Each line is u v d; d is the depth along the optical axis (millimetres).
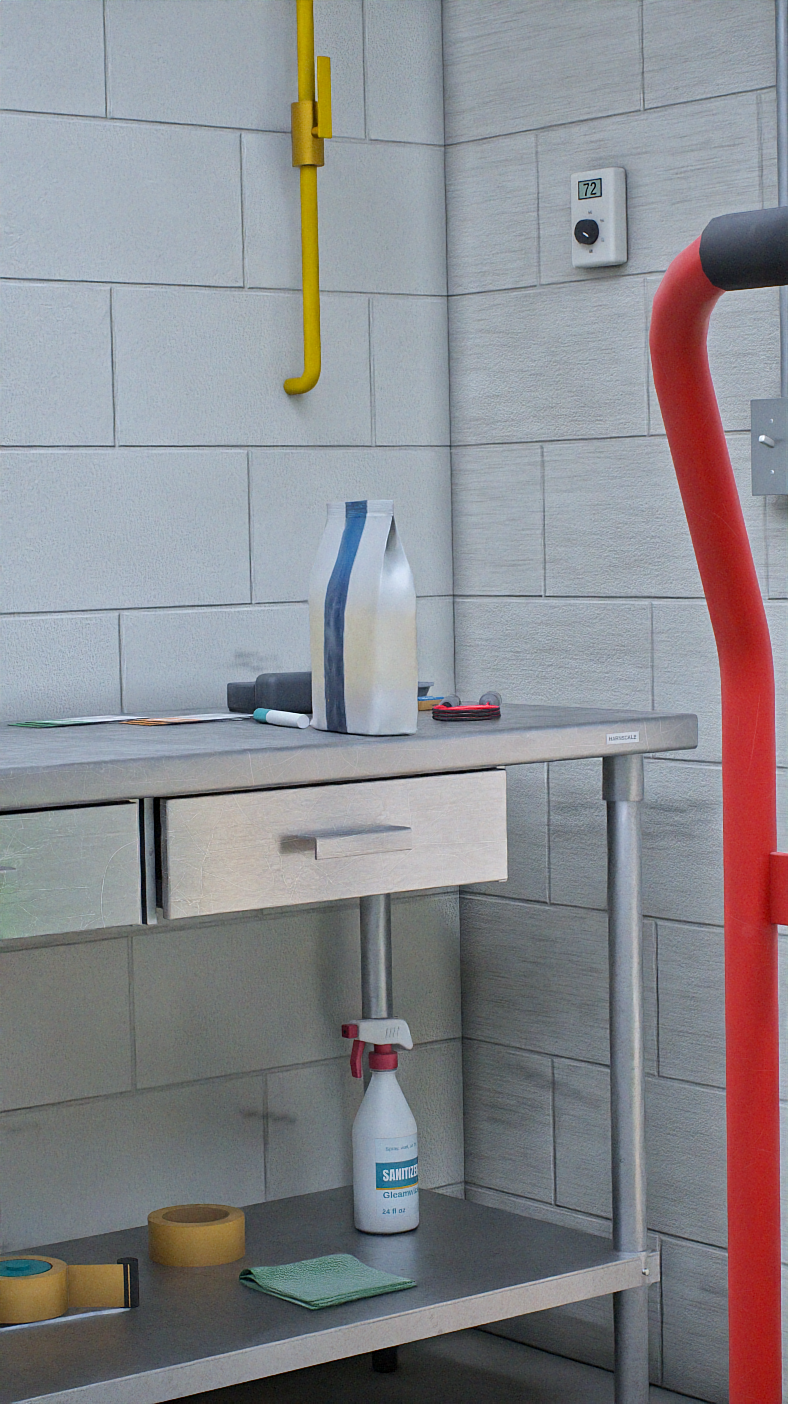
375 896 3762
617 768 3369
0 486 3502
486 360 3867
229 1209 3480
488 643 3897
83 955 3602
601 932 3751
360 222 3825
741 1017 1411
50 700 3558
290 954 3800
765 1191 1416
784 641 3464
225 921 3734
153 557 3643
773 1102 1415
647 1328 3431
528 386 3803
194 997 3708
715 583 1378
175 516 3662
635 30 3605
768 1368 1422
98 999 3618
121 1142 3647
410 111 3870
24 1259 3236
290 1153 3813
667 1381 3700
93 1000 3613
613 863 3385
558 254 3742
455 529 3938
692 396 1327
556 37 3721
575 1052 3805
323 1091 3843
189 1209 3491
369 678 3108
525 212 3788
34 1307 3152
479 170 3856
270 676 3492
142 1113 3665
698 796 3595
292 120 3698
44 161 3522
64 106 3537
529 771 3846
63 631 3566
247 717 3436
